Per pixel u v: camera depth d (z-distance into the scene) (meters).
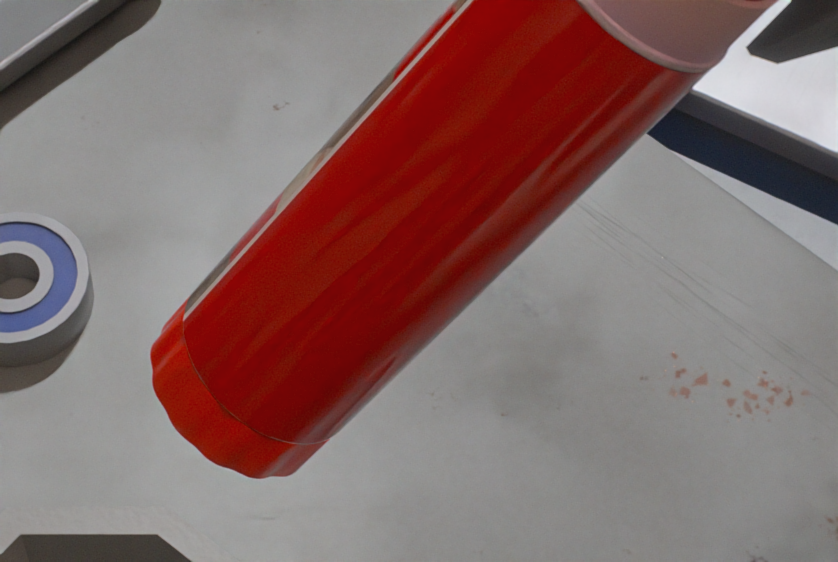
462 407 0.658
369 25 0.735
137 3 0.740
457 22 0.320
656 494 0.642
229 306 0.355
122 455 0.648
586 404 0.658
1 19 0.732
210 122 0.713
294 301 0.345
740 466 0.647
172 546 0.584
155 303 0.676
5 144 0.708
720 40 0.306
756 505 0.641
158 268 0.683
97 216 0.694
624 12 0.301
